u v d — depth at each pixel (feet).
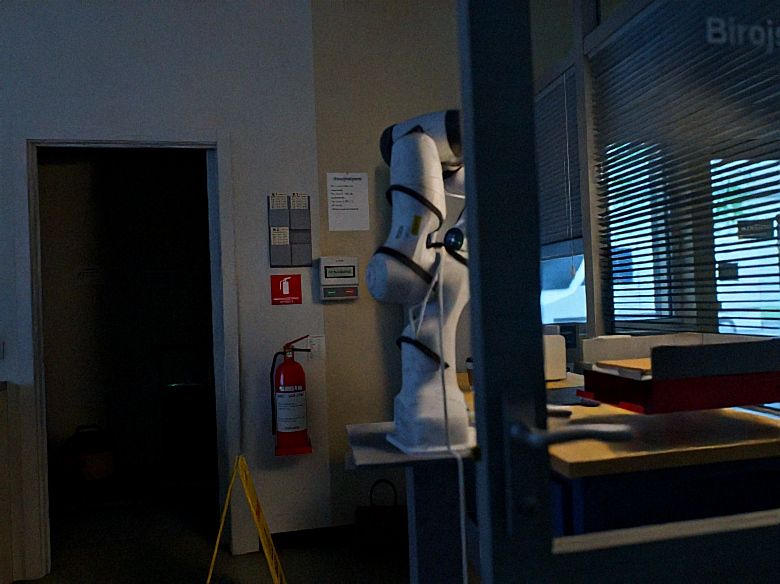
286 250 9.479
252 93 9.583
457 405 3.699
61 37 9.028
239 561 9.097
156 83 9.290
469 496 8.025
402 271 3.741
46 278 14.603
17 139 8.839
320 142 9.788
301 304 9.671
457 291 3.908
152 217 15.129
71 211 14.749
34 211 9.004
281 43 9.693
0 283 8.790
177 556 9.376
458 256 3.936
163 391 12.812
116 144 9.258
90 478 12.726
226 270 9.405
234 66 9.535
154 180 15.157
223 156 9.432
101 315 14.838
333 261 9.429
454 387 3.849
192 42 9.412
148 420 15.009
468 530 7.099
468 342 8.067
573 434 2.245
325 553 9.260
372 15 10.009
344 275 9.455
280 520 9.533
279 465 9.548
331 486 9.708
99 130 9.071
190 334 15.255
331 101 9.839
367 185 9.927
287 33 9.716
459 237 5.195
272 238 9.493
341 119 9.866
